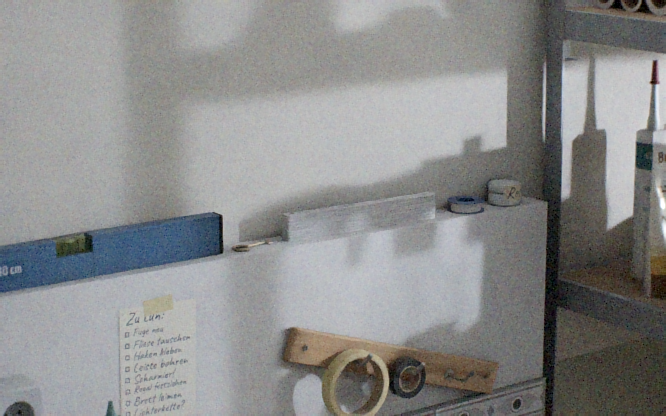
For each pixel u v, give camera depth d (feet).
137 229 6.176
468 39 7.154
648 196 7.382
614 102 7.766
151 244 6.227
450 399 7.203
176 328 6.282
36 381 5.959
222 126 6.483
